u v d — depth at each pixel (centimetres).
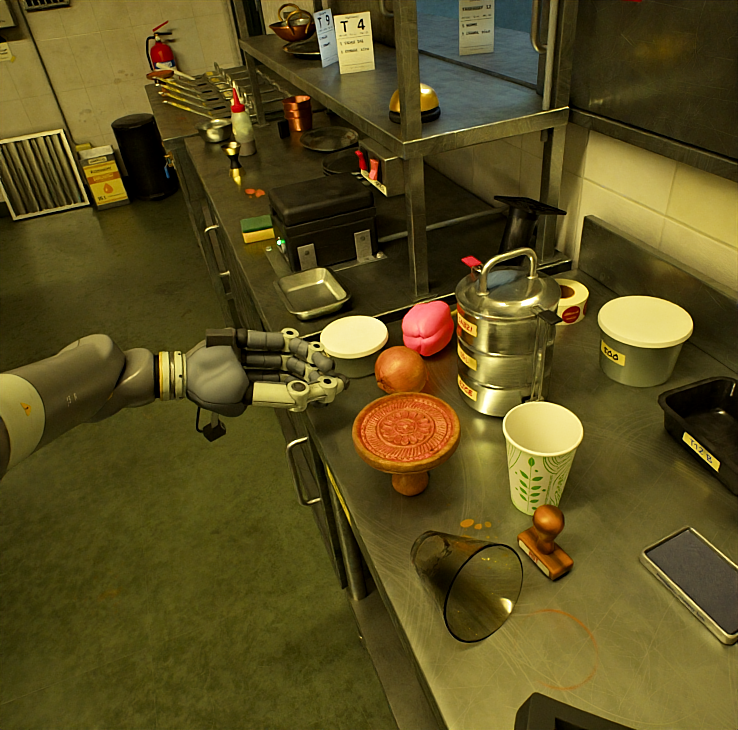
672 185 86.6
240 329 75.3
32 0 351.2
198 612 155.1
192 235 353.7
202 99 244.7
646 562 58.5
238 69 290.0
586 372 84.0
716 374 81.1
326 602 153.9
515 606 57.1
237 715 133.7
